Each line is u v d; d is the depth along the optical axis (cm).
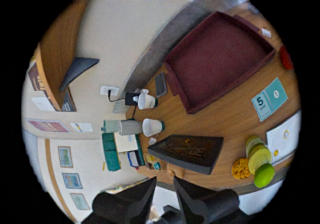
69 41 8.5
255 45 8.3
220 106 20.4
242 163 12.6
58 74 9.9
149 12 15.1
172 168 29.4
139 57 32.9
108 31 17.0
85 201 59.6
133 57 31.9
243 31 9.4
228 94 18.5
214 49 19.5
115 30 17.8
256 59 9.7
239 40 12.0
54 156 61.8
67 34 5.7
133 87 49.1
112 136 44.4
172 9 14.7
